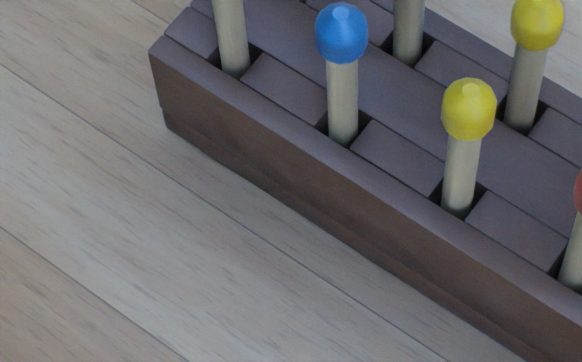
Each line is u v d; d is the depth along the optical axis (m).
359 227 0.392
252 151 0.399
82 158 0.427
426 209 0.368
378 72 0.387
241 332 0.400
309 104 0.383
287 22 0.395
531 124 0.382
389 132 0.378
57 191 0.422
